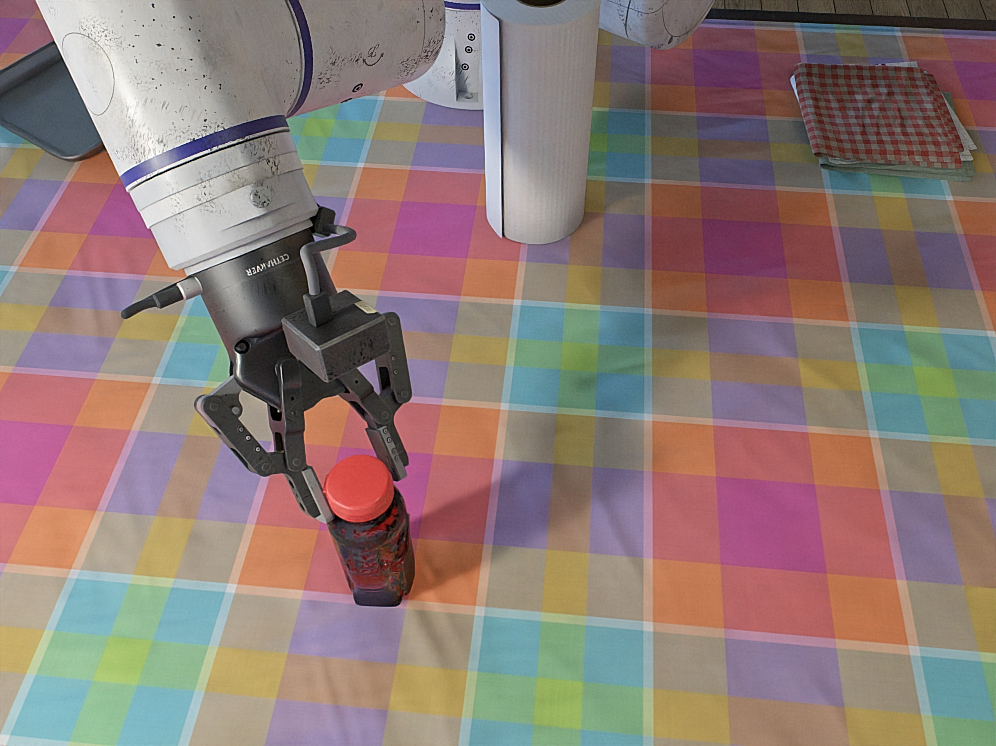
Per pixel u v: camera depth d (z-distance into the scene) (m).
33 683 0.614
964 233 0.876
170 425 0.746
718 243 0.872
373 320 0.478
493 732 0.591
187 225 0.500
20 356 0.794
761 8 2.854
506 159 0.805
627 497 0.699
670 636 0.629
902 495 0.697
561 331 0.805
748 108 1.004
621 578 0.657
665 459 0.720
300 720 0.597
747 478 0.708
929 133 0.952
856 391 0.759
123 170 0.504
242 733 0.592
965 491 0.698
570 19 0.699
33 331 0.812
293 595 0.652
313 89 0.560
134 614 0.644
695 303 0.824
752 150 0.959
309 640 0.631
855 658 0.618
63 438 0.740
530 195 0.826
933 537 0.674
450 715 0.598
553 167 0.803
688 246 0.870
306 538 0.680
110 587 0.657
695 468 0.714
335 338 0.467
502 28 0.709
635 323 0.810
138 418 0.751
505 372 0.777
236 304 0.519
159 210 0.501
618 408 0.752
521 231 0.862
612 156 0.955
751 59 1.063
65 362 0.789
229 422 0.531
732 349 0.789
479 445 0.730
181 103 0.480
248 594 0.653
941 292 0.828
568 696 0.605
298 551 0.674
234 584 0.658
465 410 0.752
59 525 0.690
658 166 0.944
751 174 0.935
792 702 0.600
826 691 0.605
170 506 0.699
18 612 0.646
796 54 1.069
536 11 0.707
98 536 0.683
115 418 0.751
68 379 0.778
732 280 0.841
